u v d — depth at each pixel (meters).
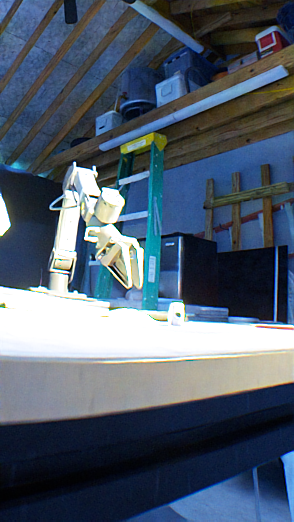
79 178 1.157
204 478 0.152
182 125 4.139
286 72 2.798
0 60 4.662
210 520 1.344
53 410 0.110
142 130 4.005
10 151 5.783
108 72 5.034
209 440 0.172
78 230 5.808
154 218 2.414
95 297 2.488
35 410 0.107
